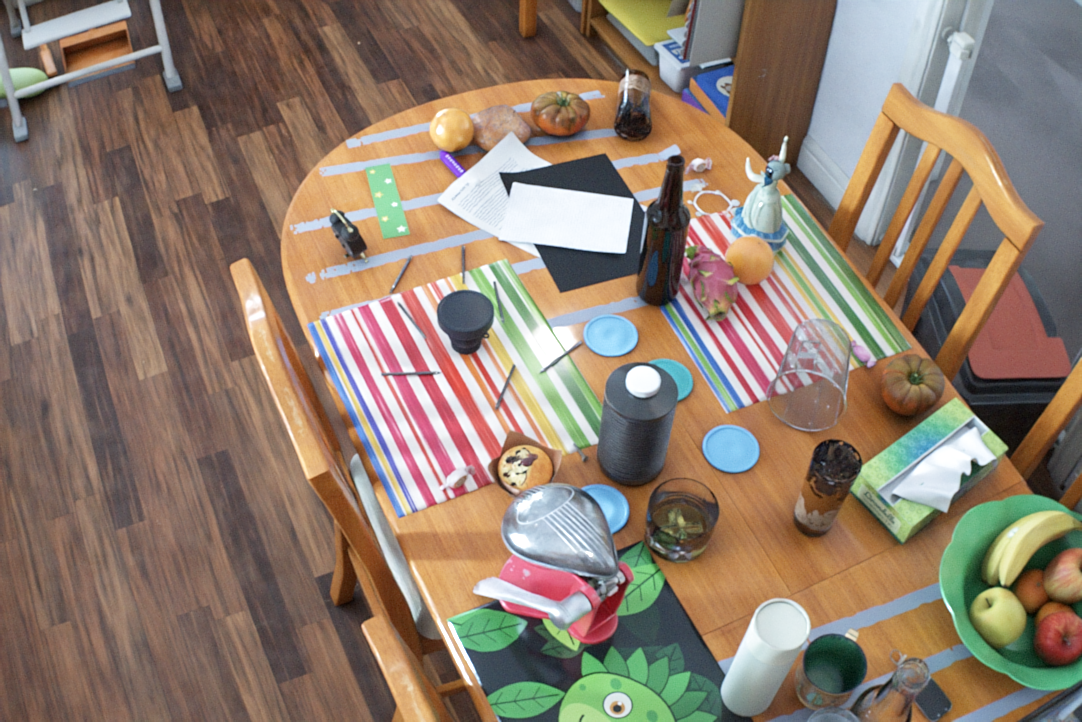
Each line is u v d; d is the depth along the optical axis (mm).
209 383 2672
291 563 2380
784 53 2831
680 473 1646
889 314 1848
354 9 3657
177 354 2725
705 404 1724
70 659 2211
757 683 1331
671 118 2147
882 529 1590
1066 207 3156
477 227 1948
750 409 1720
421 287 1859
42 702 2145
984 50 3657
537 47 3527
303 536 2422
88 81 3424
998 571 1444
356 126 3265
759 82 2877
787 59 2853
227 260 2923
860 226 3006
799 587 1531
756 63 2818
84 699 2157
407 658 1213
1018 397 2128
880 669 1452
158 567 2360
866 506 1608
